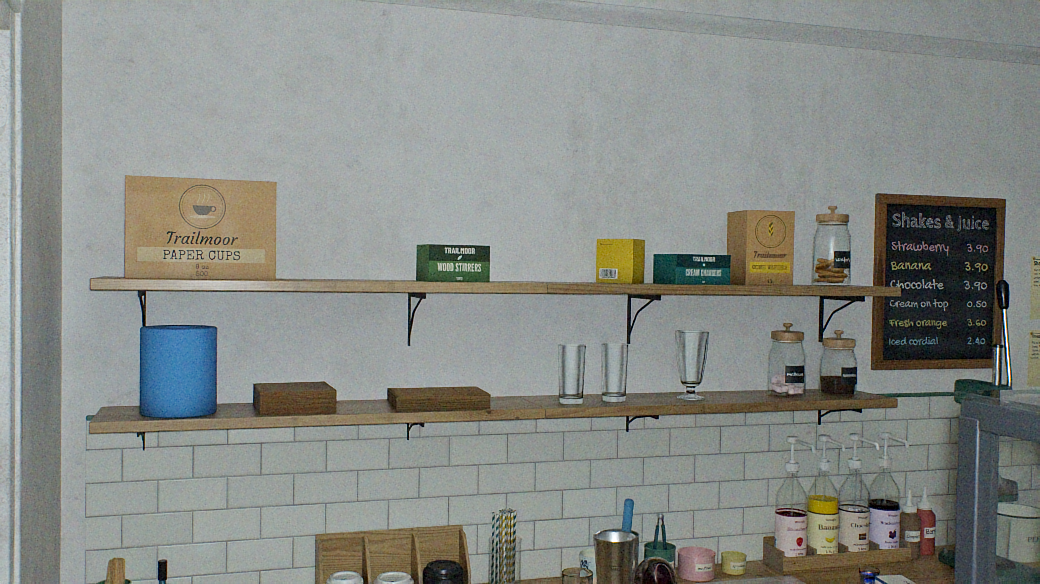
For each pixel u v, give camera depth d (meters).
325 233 2.341
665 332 2.616
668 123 2.599
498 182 2.465
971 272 2.893
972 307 2.898
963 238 2.880
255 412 2.153
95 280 1.986
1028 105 2.947
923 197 2.824
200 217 2.059
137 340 2.224
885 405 2.564
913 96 2.825
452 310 2.440
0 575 1.535
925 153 2.844
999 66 2.911
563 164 2.515
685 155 2.616
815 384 2.760
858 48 2.765
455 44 2.420
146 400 2.067
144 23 2.207
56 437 2.117
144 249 2.026
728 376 2.677
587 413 2.315
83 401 2.195
